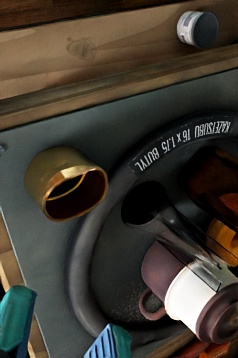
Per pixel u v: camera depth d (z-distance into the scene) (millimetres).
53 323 476
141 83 384
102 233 448
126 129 397
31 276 422
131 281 518
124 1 1207
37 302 445
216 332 427
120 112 383
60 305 467
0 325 148
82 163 334
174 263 463
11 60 888
